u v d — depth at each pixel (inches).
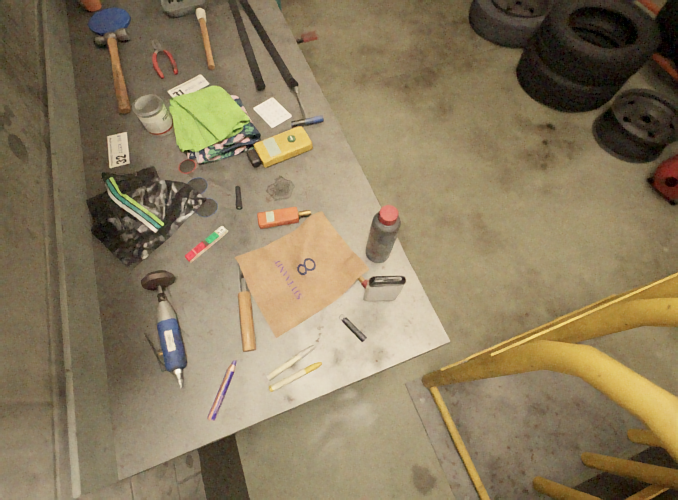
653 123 82.66
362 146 80.84
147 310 28.70
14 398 19.62
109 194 30.60
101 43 41.61
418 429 56.55
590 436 56.04
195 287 29.54
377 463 54.56
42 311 24.07
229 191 33.58
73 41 42.57
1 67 29.19
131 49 42.00
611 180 77.08
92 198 32.65
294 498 52.64
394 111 85.41
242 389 26.21
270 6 45.57
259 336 27.85
